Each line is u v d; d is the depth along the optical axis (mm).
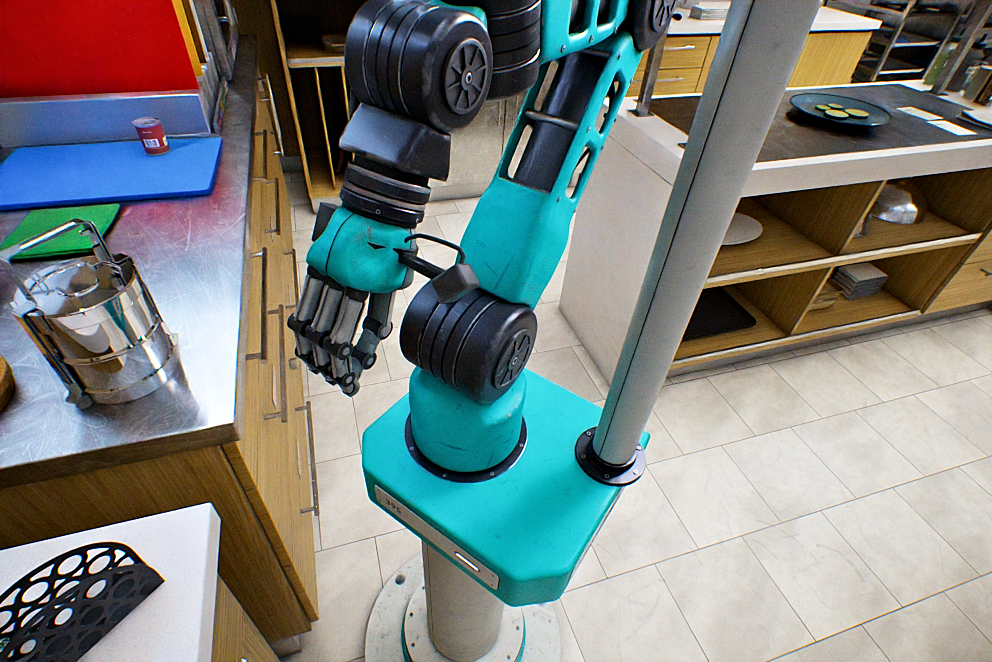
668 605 1386
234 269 907
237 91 1613
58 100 1198
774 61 327
